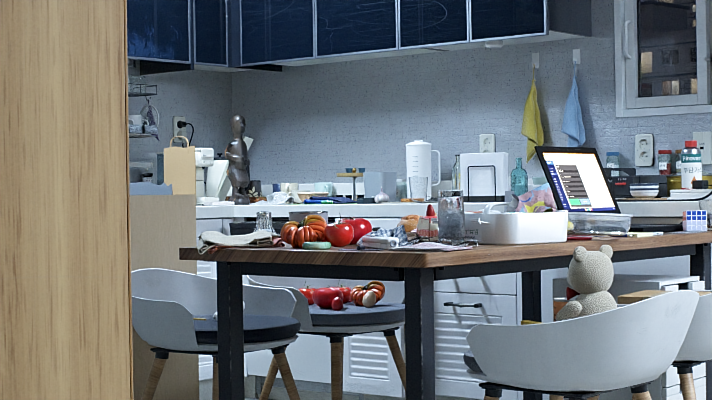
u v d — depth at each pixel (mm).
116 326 380
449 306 4882
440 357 4917
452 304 4826
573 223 3886
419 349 2967
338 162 5973
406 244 3234
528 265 3318
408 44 5280
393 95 5764
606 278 2978
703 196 4256
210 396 5547
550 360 2813
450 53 5565
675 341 2924
